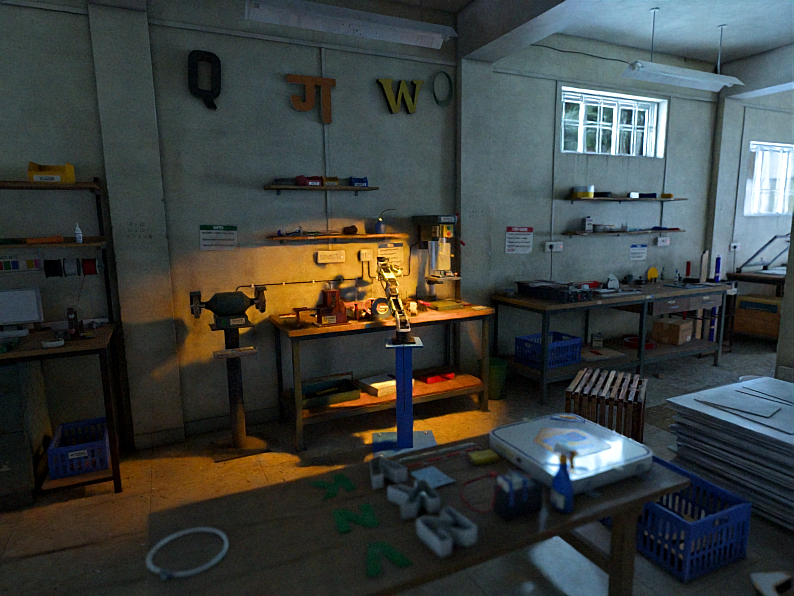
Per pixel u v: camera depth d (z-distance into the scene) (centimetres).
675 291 438.9
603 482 177.5
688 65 505.1
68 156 292.5
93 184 270.5
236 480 283.1
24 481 253.8
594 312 496.7
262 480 282.7
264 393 363.2
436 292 414.2
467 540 145.8
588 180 468.9
